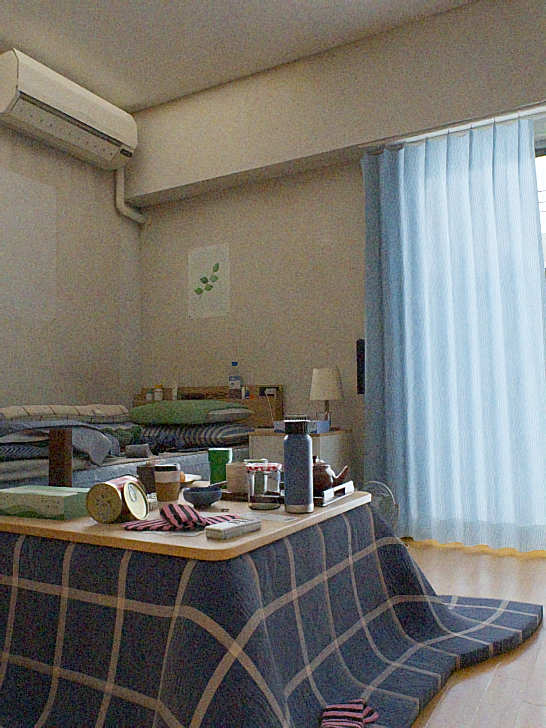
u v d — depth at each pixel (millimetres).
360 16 2807
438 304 2734
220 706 929
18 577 1281
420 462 2739
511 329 2550
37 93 2931
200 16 2792
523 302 2601
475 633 1599
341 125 3009
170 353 3701
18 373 3041
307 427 1411
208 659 972
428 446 2769
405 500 2810
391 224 2883
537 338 2525
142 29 2883
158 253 3787
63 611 1204
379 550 1628
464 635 1586
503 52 2641
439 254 2767
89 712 1110
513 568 2323
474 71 2699
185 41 2984
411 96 2837
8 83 2873
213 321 3555
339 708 1158
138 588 1119
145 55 3099
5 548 1312
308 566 1299
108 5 2706
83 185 3469
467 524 2598
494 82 2654
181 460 2520
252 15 2790
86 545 1213
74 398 3344
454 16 2755
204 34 2929
